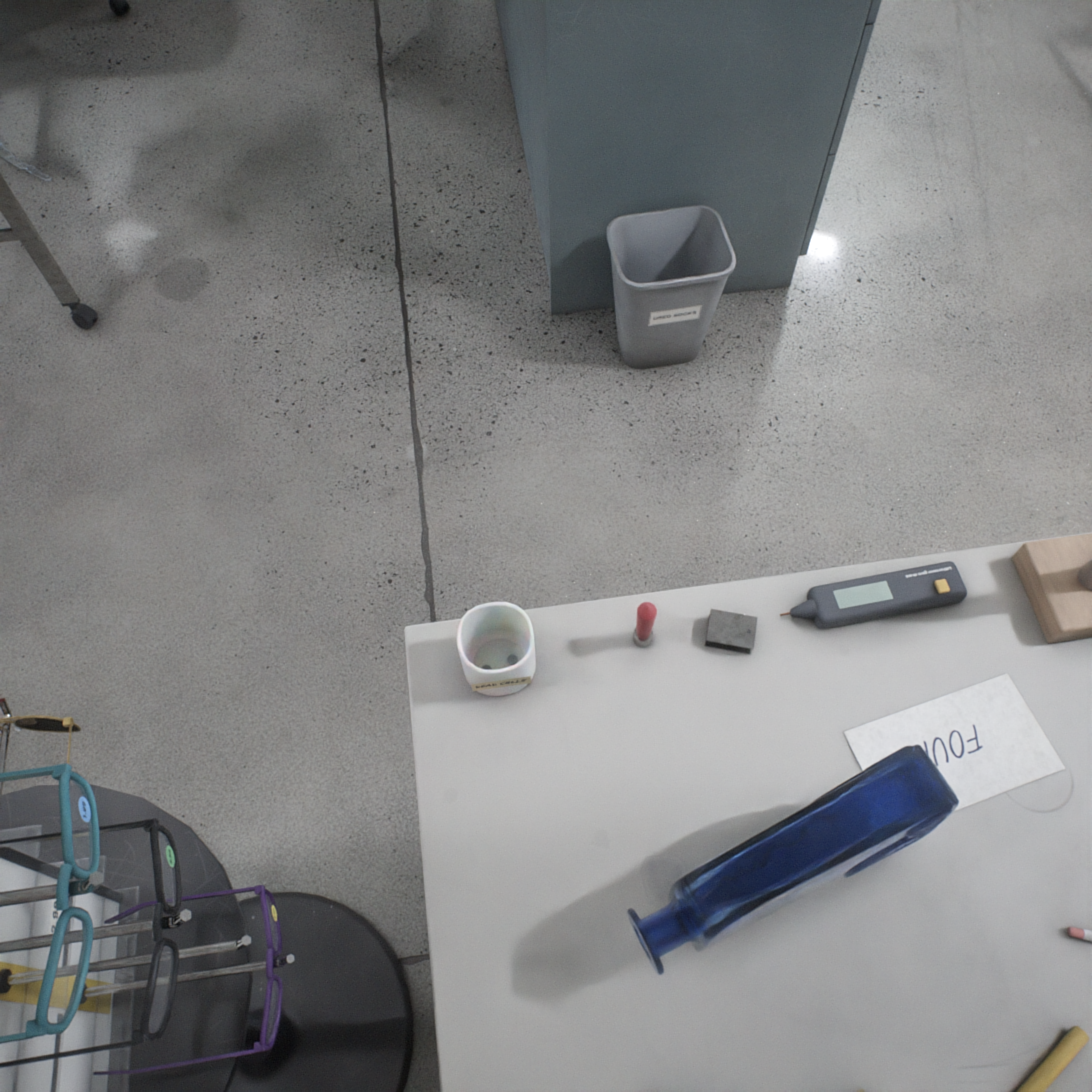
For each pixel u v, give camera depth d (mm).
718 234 1965
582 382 2141
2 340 2222
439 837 778
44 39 2752
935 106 2564
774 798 789
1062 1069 686
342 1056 1487
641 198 1971
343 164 2488
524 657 787
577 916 748
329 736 1763
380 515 1985
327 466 2044
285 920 1588
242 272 2313
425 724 823
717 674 841
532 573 1916
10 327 2240
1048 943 734
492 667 843
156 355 2194
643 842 774
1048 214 2369
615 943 738
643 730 818
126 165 2497
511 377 2151
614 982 725
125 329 2232
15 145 2539
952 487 1999
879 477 2013
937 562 891
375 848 1667
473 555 1938
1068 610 833
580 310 2236
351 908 1620
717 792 792
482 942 740
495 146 2512
